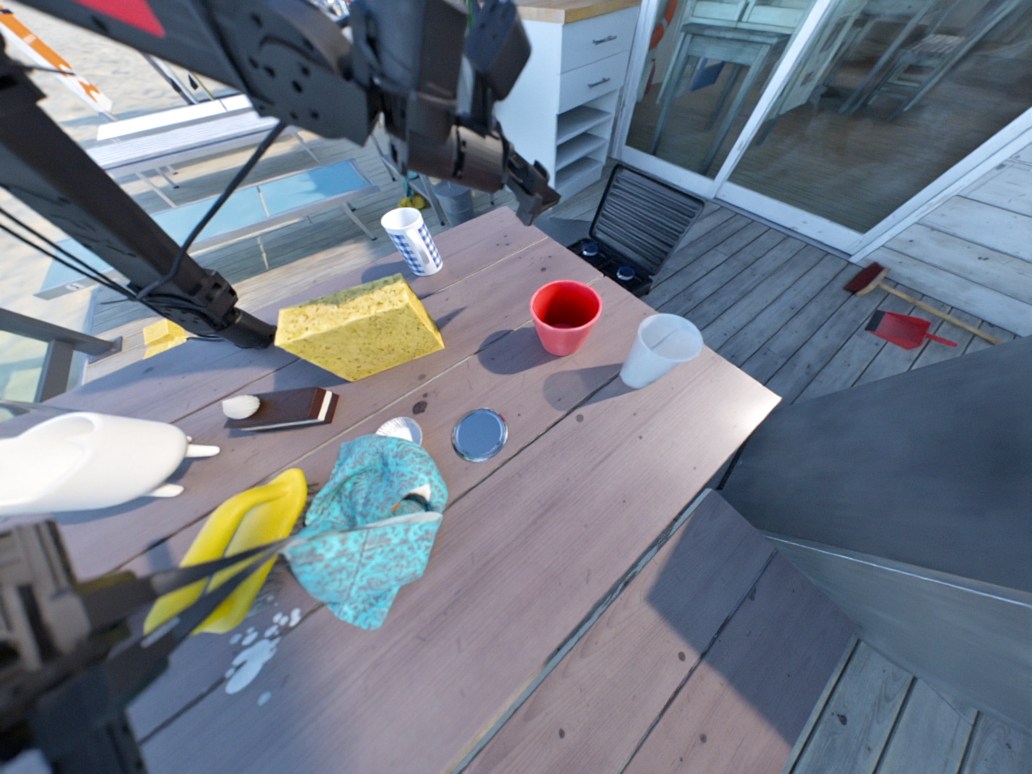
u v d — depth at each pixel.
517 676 0.228
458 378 0.385
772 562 0.501
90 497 0.243
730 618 0.464
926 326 1.267
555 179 1.933
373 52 0.159
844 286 1.468
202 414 0.367
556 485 0.306
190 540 0.289
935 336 1.213
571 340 0.336
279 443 0.342
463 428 0.340
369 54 0.156
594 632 0.459
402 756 0.208
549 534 0.281
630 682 0.427
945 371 0.554
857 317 1.353
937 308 1.367
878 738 0.660
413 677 0.230
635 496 0.298
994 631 0.372
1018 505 0.346
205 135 2.013
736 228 1.777
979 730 0.661
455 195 1.551
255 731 0.217
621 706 0.414
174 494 0.307
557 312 0.401
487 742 0.401
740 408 0.348
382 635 0.244
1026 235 1.105
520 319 0.440
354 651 0.239
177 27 0.140
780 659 0.435
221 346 0.430
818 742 0.660
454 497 0.304
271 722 0.219
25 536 0.126
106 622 0.119
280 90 0.159
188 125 2.342
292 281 1.634
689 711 0.410
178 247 0.291
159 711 0.224
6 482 0.238
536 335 0.421
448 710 0.219
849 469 0.577
